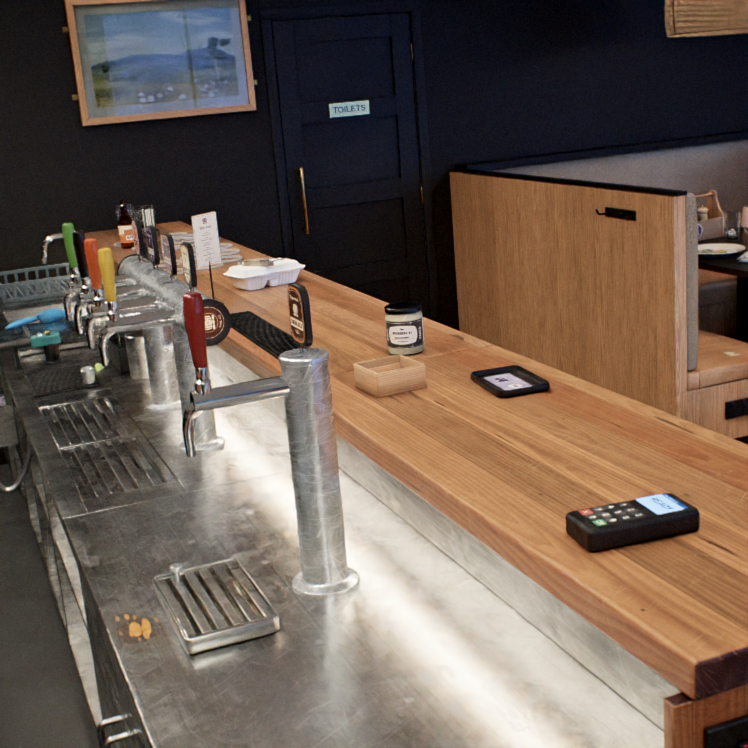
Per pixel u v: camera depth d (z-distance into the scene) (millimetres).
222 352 3349
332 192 5923
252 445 2686
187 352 2621
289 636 1751
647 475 1736
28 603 4006
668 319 4522
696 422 4626
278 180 5784
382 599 1848
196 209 5671
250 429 2812
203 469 2547
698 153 6599
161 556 2091
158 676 1664
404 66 5928
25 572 4272
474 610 1784
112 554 2119
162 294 2653
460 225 6127
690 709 1223
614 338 4909
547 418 2050
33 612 3933
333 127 5867
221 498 2359
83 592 2323
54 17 5239
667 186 6559
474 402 2184
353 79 5854
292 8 5629
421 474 1832
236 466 2548
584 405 2108
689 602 1329
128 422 2966
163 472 2555
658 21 6440
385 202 6061
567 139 6377
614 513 1516
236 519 2239
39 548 4174
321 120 5821
